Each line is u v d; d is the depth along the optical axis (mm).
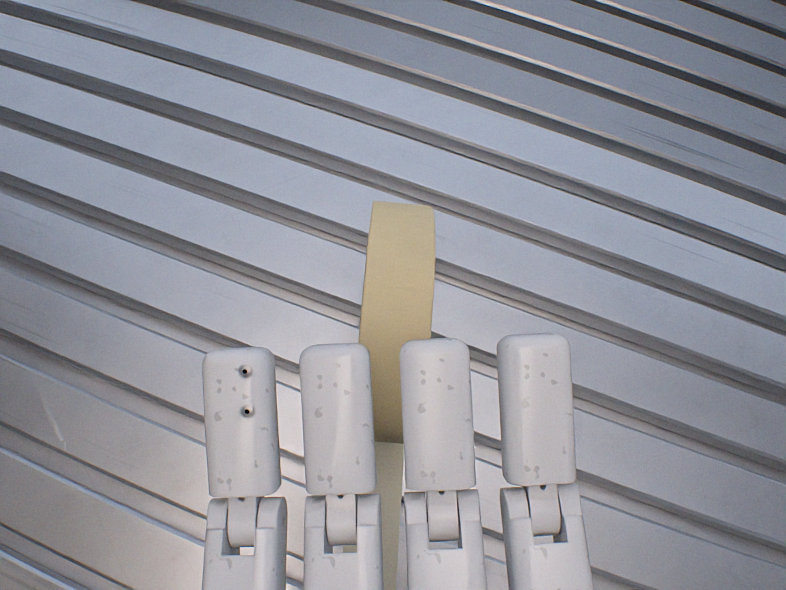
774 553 242
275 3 336
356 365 116
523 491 117
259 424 116
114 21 325
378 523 115
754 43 348
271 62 318
